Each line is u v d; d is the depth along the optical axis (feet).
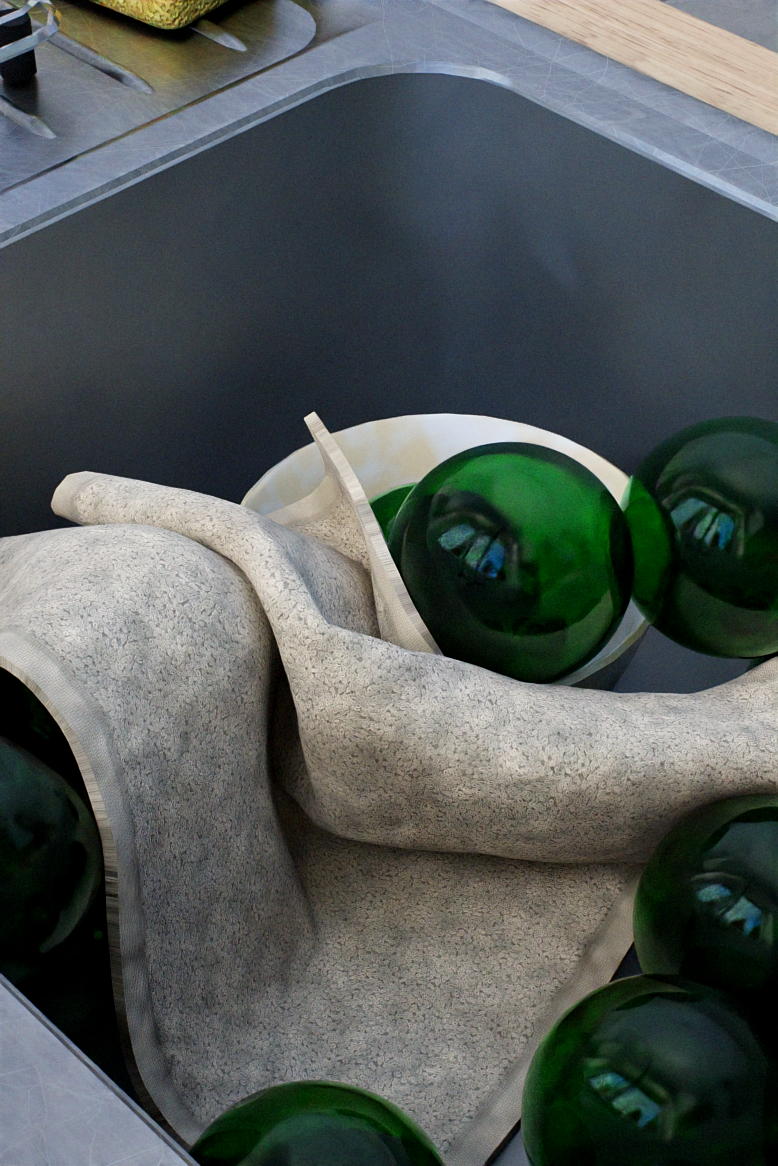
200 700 2.065
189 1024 2.106
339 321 2.771
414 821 2.205
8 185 2.444
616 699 2.241
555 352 2.715
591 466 2.605
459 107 2.628
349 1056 2.196
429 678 2.135
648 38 2.662
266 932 2.205
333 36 2.655
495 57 2.613
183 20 2.689
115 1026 2.251
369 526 2.250
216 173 2.508
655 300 2.548
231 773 2.112
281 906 2.230
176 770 2.046
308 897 2.329
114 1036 2.241
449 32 2.660
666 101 2.524
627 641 2.363
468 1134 2.132
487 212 2.691
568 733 2.148
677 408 2.598
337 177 2.653
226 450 2.727
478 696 2.149
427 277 2.775
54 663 1.966
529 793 2.145
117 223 2.434
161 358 2.576
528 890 2.352
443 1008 2.236
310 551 2.242
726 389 2.525
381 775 2.147
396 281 2.777
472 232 2.720
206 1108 2.100
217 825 2.109
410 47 2.633
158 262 2.505
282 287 2.670
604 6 2.724
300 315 2.716
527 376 2.773
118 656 2.008
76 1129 1.499
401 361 2.849
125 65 2.646
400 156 2.676
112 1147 1.488
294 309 2.703
